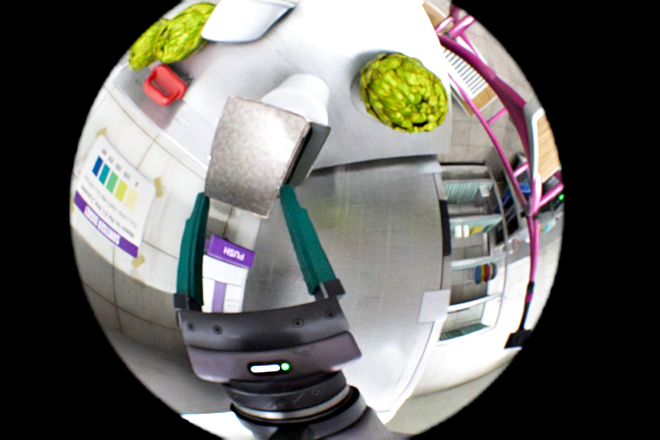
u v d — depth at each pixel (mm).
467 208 1237
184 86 151
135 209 150
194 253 78
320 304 66
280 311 60
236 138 95
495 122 455
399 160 343
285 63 173
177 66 106
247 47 131
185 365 97
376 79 126
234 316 52
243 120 89
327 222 367
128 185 128
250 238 448
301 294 317
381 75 117
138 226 155
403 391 91
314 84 179
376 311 233
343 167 416
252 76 194
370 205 334
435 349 735
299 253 105
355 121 272
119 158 88
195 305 59
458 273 1046
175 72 110
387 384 124
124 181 115
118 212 101
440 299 179
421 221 265
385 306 230
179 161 257
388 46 111
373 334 211
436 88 95
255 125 92
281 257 385
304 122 95
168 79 108
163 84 112
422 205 275
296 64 175
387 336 197
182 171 268
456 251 1160
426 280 214
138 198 158
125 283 83
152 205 196
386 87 123
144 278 144
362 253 299
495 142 345
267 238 436
